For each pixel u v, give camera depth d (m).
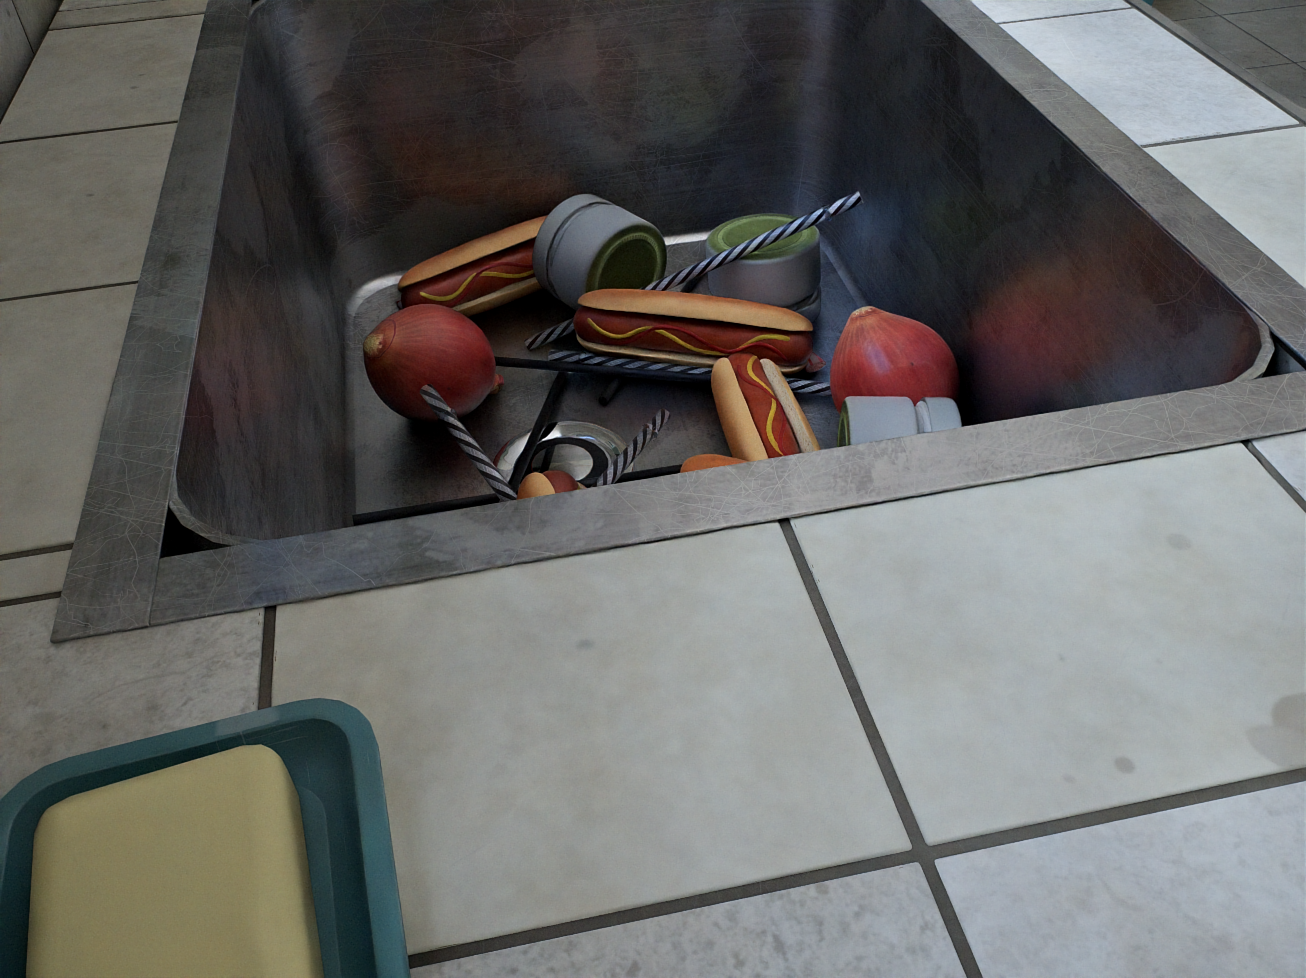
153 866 0.227
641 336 0.702
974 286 0.612
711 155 0.811
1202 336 0.431
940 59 0.618
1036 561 0.320
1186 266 0.435
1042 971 0.235
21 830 0.254
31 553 0.339
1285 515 0.330
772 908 0.247
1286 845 0.254
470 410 0.681
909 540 0.328
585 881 0.254
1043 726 0.279
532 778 0.274
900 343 0.616
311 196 0.741
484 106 0.758
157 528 0.341
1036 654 0.296
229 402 0.444
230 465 0.427
